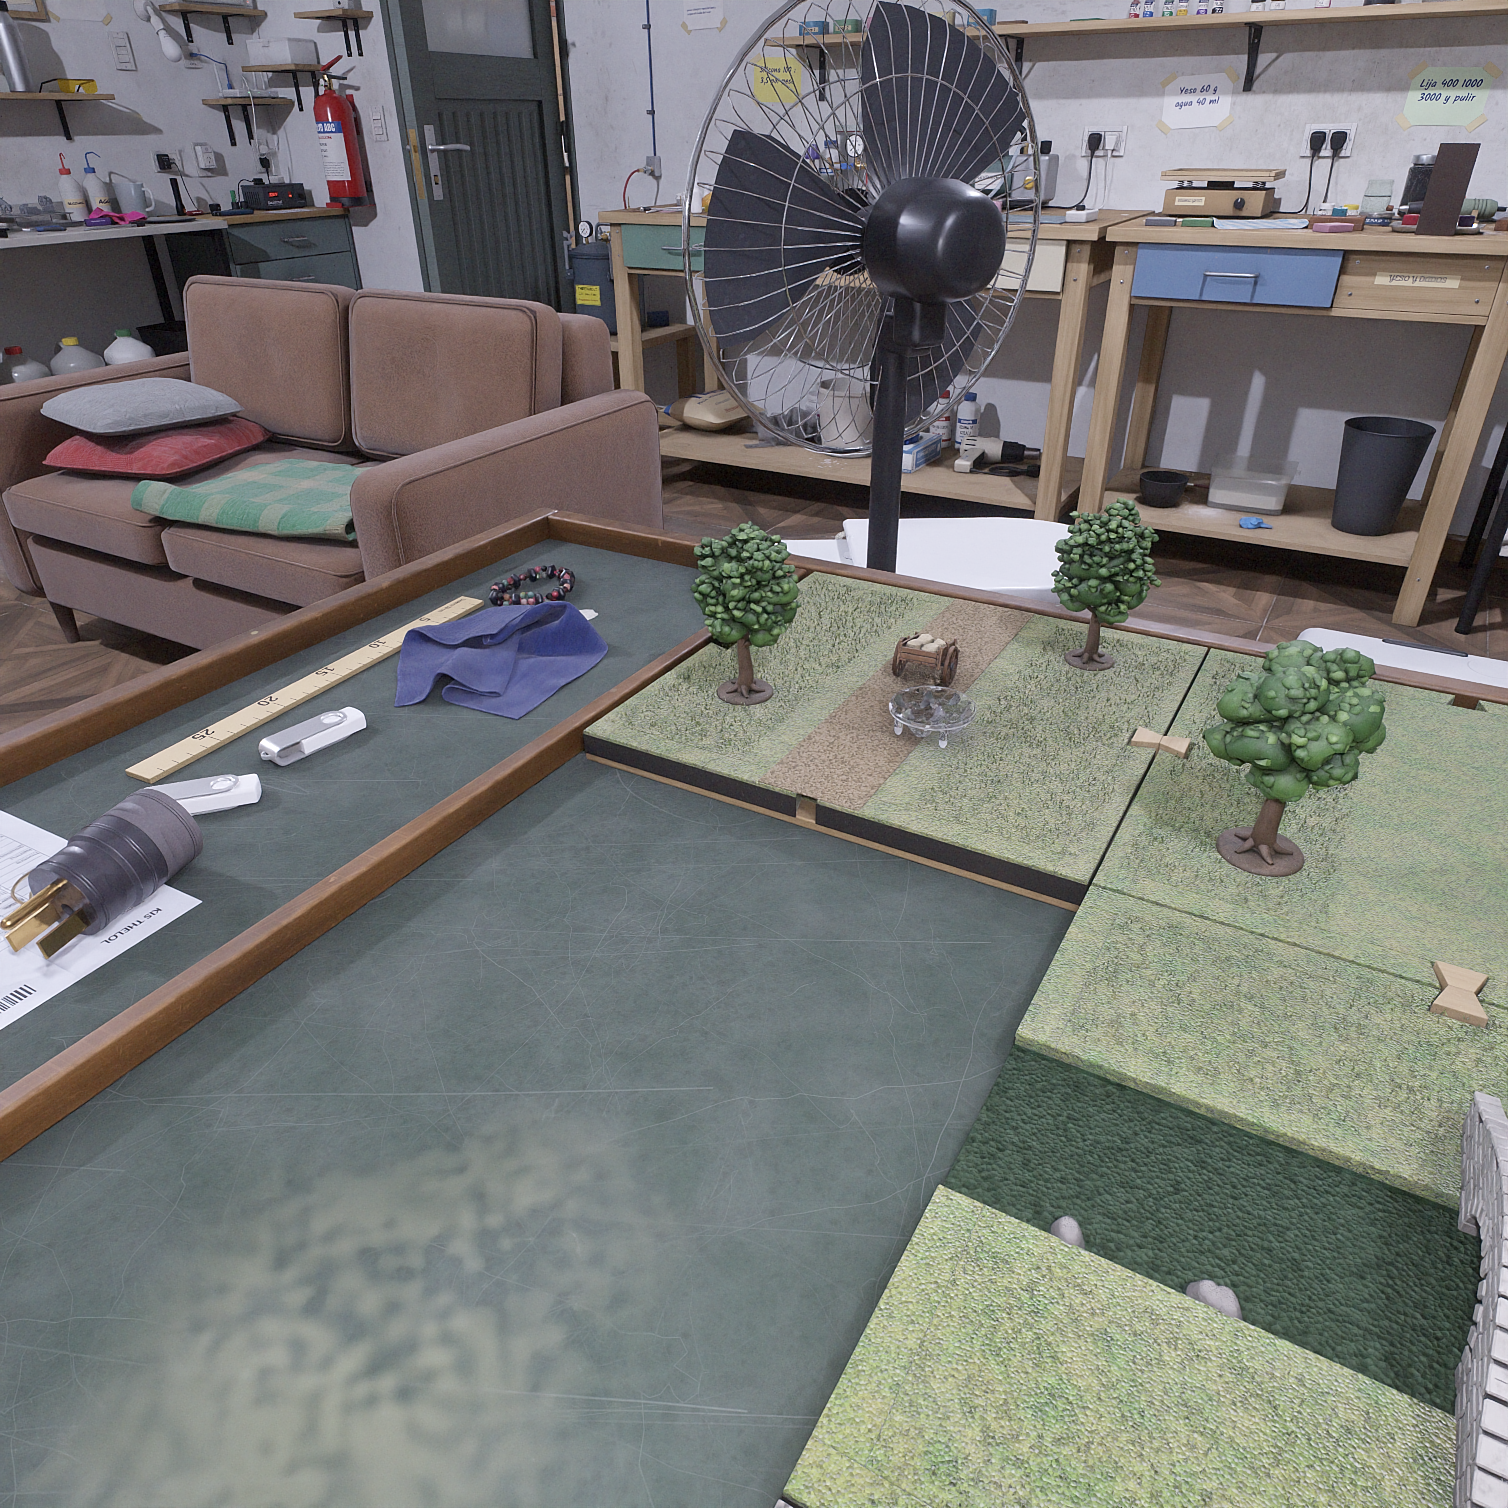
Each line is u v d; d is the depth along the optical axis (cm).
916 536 193.3
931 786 57.0
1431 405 289.6
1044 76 301.0
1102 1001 43.4
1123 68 290.8
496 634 76.0
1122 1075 40.3
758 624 61.7
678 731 63.1
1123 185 303.1
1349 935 46.8
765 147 93.3
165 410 230.0
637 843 56.8
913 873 54.3
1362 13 247.2
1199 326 309.2
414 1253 36.3
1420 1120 38.1
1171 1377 30.5
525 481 198.3
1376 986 44.0
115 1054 42.6
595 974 48.1
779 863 55.2
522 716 69.2
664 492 367.3
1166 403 322.8
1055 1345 31.3
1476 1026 42.0
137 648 261.7
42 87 375.6
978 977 47.7
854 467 333.4
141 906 52.7
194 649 260.9
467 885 53.9
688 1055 43.9
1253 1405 29.8
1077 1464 28.5
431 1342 33.6
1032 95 304.5
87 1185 38.8
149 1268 35.9
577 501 213.1
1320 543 269.4
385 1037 44.9
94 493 224.5
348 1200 38.1
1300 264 240.6
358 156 425.6
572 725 63.9
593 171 384.4
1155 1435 29.1
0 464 236.4
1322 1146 37.2
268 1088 42.6
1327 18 252.1
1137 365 322.1
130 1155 39.9
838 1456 28.8
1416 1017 42.5
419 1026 45.5
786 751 61.0
